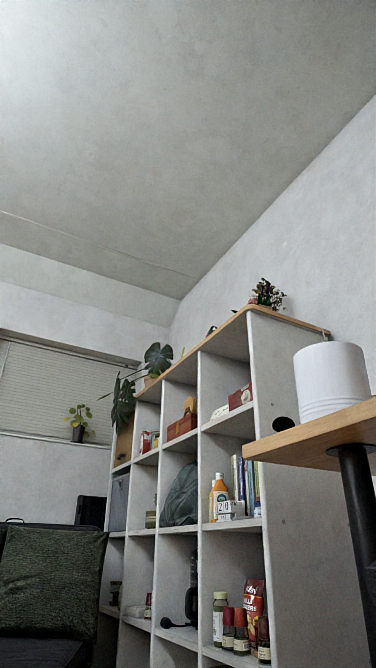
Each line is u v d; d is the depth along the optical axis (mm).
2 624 1333
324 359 811
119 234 2470
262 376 1290
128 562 1824
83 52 1552
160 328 3142
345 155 1764
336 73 1608
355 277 1532
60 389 2629
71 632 1374
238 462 1404
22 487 2164
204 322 2639
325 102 1718
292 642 937
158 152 1957
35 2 1398
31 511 2133
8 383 2479
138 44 1526
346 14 1419
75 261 2704
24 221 2377
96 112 1776
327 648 973
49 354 2702
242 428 1462
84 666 1308
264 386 1274
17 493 2138
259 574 1356
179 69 1609
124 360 2904
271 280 2052
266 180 2096
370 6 1393
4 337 2586
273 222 2176
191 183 2122
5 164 2021
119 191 2174
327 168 1860
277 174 2061
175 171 2055
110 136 1881
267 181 2102
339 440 763
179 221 2368
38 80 1649
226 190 2159
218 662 1161
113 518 2124
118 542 2174
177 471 1767
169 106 1749
